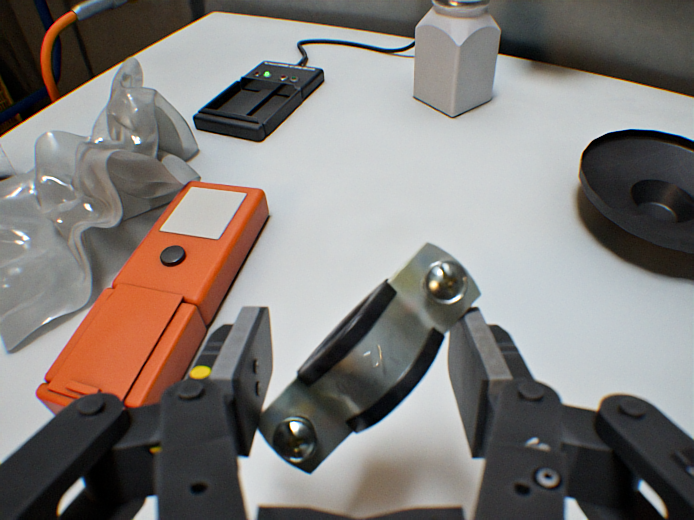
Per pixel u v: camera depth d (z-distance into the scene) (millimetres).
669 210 282
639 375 209
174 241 252
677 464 74
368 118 368
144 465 89
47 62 438
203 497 64
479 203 294
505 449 73
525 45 446
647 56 398
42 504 69
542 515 61
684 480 71
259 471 188
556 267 256
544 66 422
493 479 67
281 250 274
